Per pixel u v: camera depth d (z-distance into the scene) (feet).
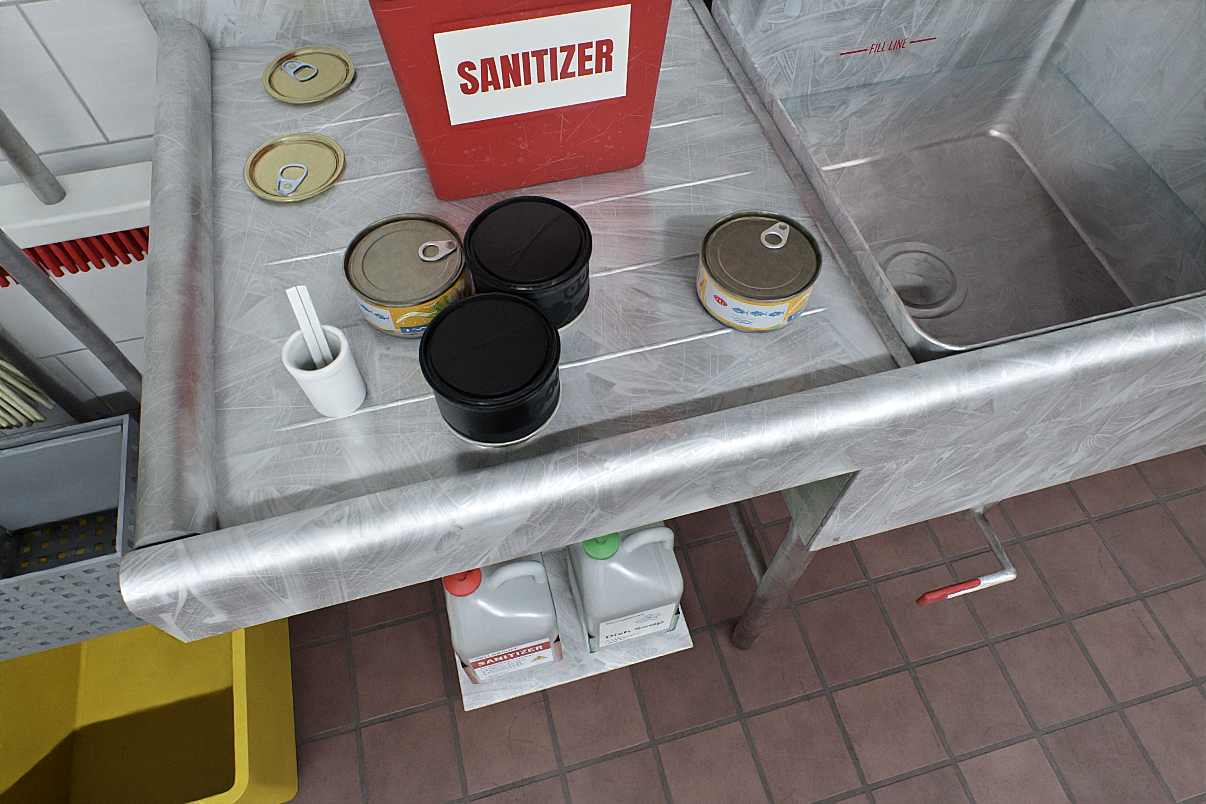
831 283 1.893
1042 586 4.509
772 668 4.251
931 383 1.612
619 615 3.573
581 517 1.581
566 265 1.674
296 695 4.153
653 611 3.671
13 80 2.439
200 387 1.641
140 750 3.731
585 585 3.510
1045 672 4.253
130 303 3.323
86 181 2.651
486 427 1.579
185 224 1.845
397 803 3.887
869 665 4.264
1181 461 4.951
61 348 3.431
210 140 2.131
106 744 3.744
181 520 1.448
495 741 4.043
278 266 1.906
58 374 3.559
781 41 2.715
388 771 3.963
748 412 1.572
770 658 4.279
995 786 3.953
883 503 2.402
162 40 2.211
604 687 4.190
